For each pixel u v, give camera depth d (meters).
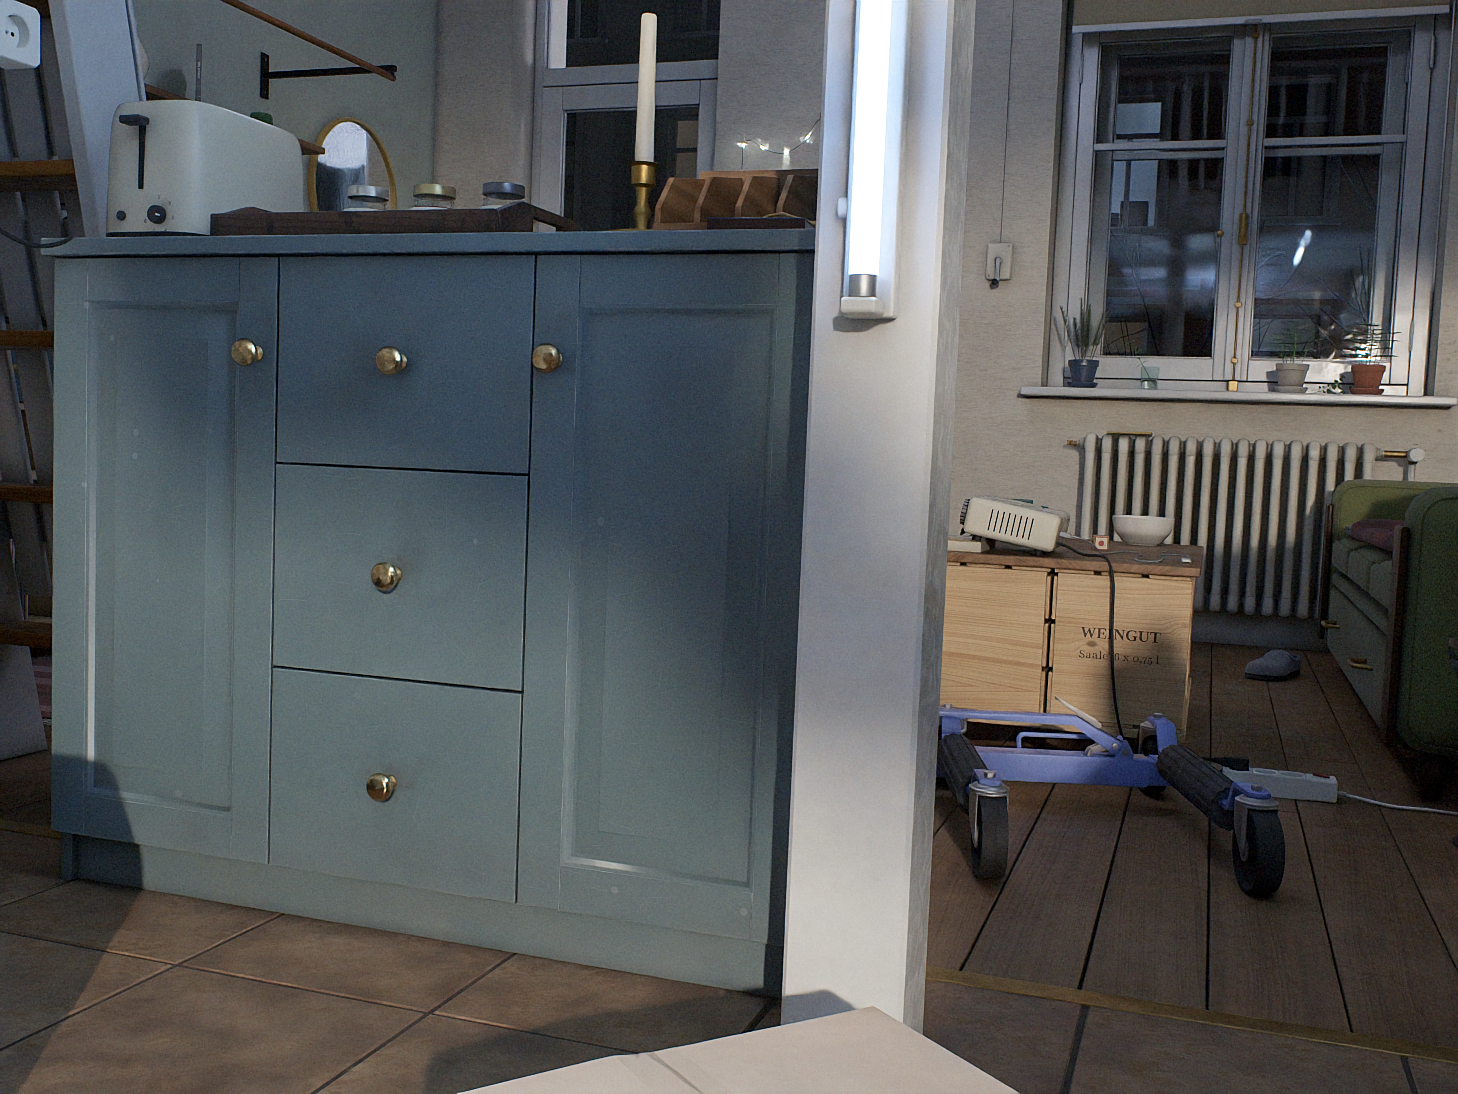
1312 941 1.854
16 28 1.745
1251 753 3.063
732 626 1.551
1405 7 4.730
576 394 1.593
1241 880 2.079
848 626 1.327
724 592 1.549
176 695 1.798
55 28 2.049
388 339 1.668
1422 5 4.720
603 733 1.606
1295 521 4.730
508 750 1.645
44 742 2.630
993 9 5.123
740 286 1.523
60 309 1.823
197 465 1.768
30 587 2.539
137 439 1.796
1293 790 2.651
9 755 2.554
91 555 1.833
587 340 1.593
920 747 1.335
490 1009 1.525
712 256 1.531
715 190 1.780
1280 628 4.900
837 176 1.307
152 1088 1.311
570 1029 1.481
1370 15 4.765
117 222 1.855
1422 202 4.867
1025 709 2.888
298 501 1.721
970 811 2.086
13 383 2.427
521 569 1.627
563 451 1.602
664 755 1.583
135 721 1.821
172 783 1.812
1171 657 2.789
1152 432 5.024
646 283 1.558
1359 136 4.914
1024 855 2.202
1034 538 2.877
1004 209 5.149
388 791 1.670
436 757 1.677
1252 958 1.779
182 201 1.828
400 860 1.701
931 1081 0.947
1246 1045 1.510
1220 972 1.725
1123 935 1.846
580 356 1.590
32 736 2.602
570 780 1.627
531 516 1.619
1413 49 4.846
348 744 1.716
